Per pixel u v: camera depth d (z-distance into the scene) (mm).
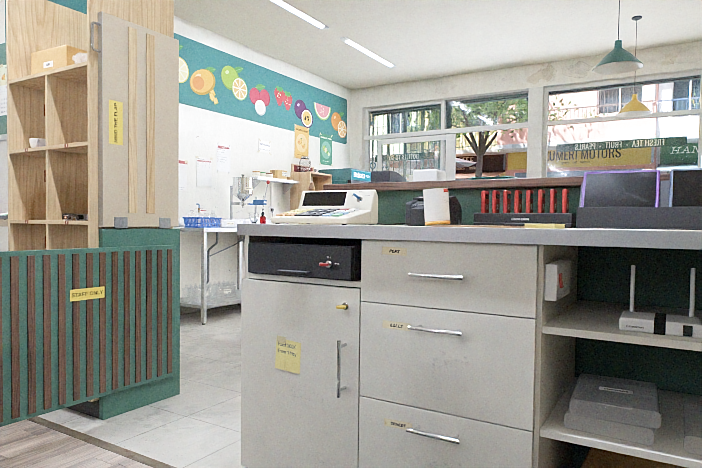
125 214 2506
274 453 1733
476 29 5322
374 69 6761
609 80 6115
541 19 5041
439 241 1430
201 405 2655
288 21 5170
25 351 2117
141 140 2570
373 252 1524
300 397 1672
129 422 2421
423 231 1420
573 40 5606
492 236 1324
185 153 5215
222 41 5596
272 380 1730
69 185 2665
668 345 1176
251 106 6003
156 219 2657
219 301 4948
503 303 1333
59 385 2232
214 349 3806
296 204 6598
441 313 1420
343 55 6207
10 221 2753
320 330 1627
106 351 2422
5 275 2046
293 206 6623
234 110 5774
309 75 6931
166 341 2708
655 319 1238
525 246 1302
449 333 1363
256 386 1767
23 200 2812
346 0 4662
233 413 2550
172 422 2428
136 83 2529
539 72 6431
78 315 2295
